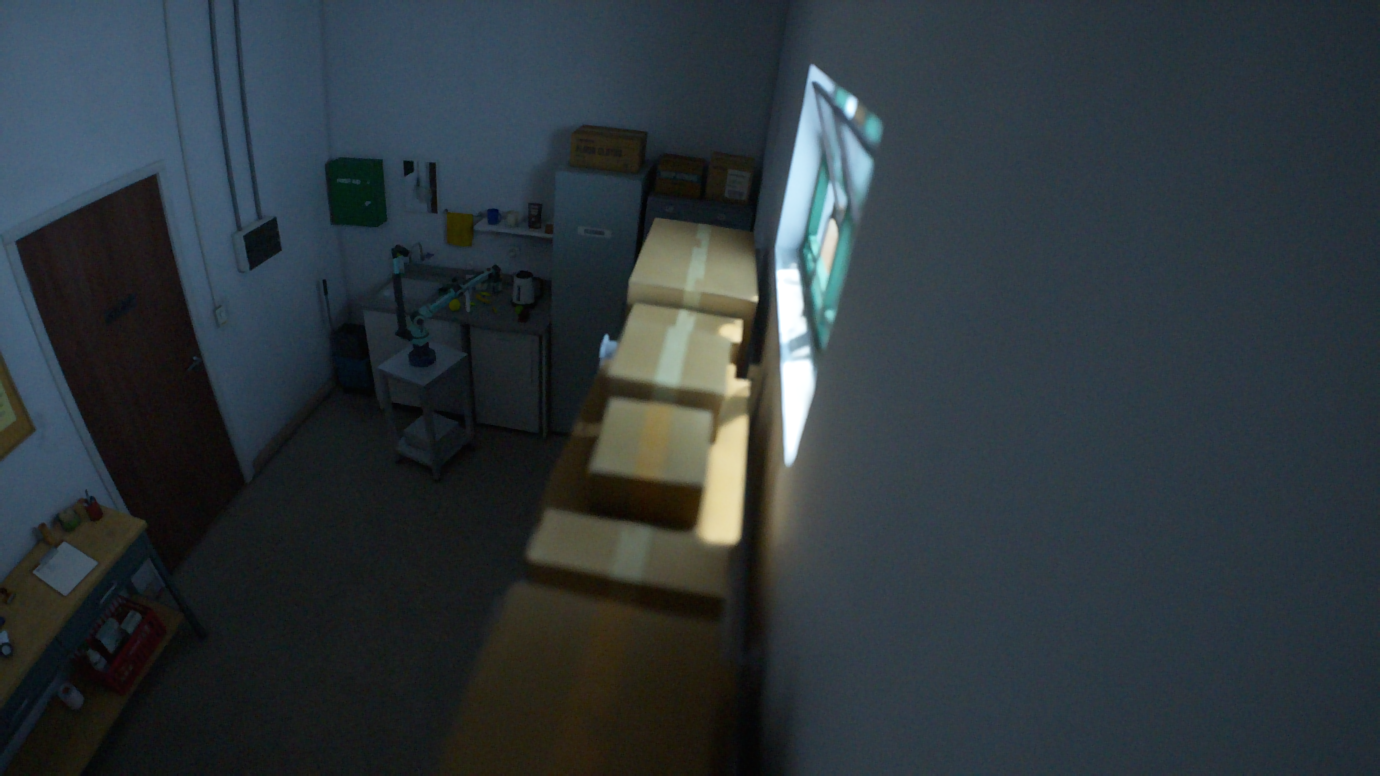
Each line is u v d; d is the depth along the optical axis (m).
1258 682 0.138
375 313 3.973
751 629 1.198
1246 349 0.169
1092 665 0.225
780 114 2.711
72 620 1.833
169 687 2.435
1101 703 0.212
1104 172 0.266
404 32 3.435
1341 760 0.099
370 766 2.397
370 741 2.495
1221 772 0.140
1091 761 0.206
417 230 4.232
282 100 3.273
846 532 0.665
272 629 2.855
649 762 0.617
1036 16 0.340
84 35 1.774
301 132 3.553
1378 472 0.110
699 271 1.963
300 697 2.590
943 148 0.517
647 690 0.690
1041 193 0.333
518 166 3.907
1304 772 0.110
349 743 2.463
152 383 2.711
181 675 2.506
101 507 2.250
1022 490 0.318
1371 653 0.101
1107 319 0.259
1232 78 0.172
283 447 3.985
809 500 0.888
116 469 2.508
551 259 4.268
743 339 1.918
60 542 2.037
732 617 1.275
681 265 1.989
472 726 0.622
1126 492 0.228
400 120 3.777
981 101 0.434
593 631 0.748
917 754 0.370
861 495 0.634
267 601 2.986
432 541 3.541
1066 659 0.244
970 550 0.368
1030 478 0.312
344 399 4.513
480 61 3.525
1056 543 0.275
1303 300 0.143
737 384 1.526
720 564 1.006
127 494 2.597
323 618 2.979
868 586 0.555
